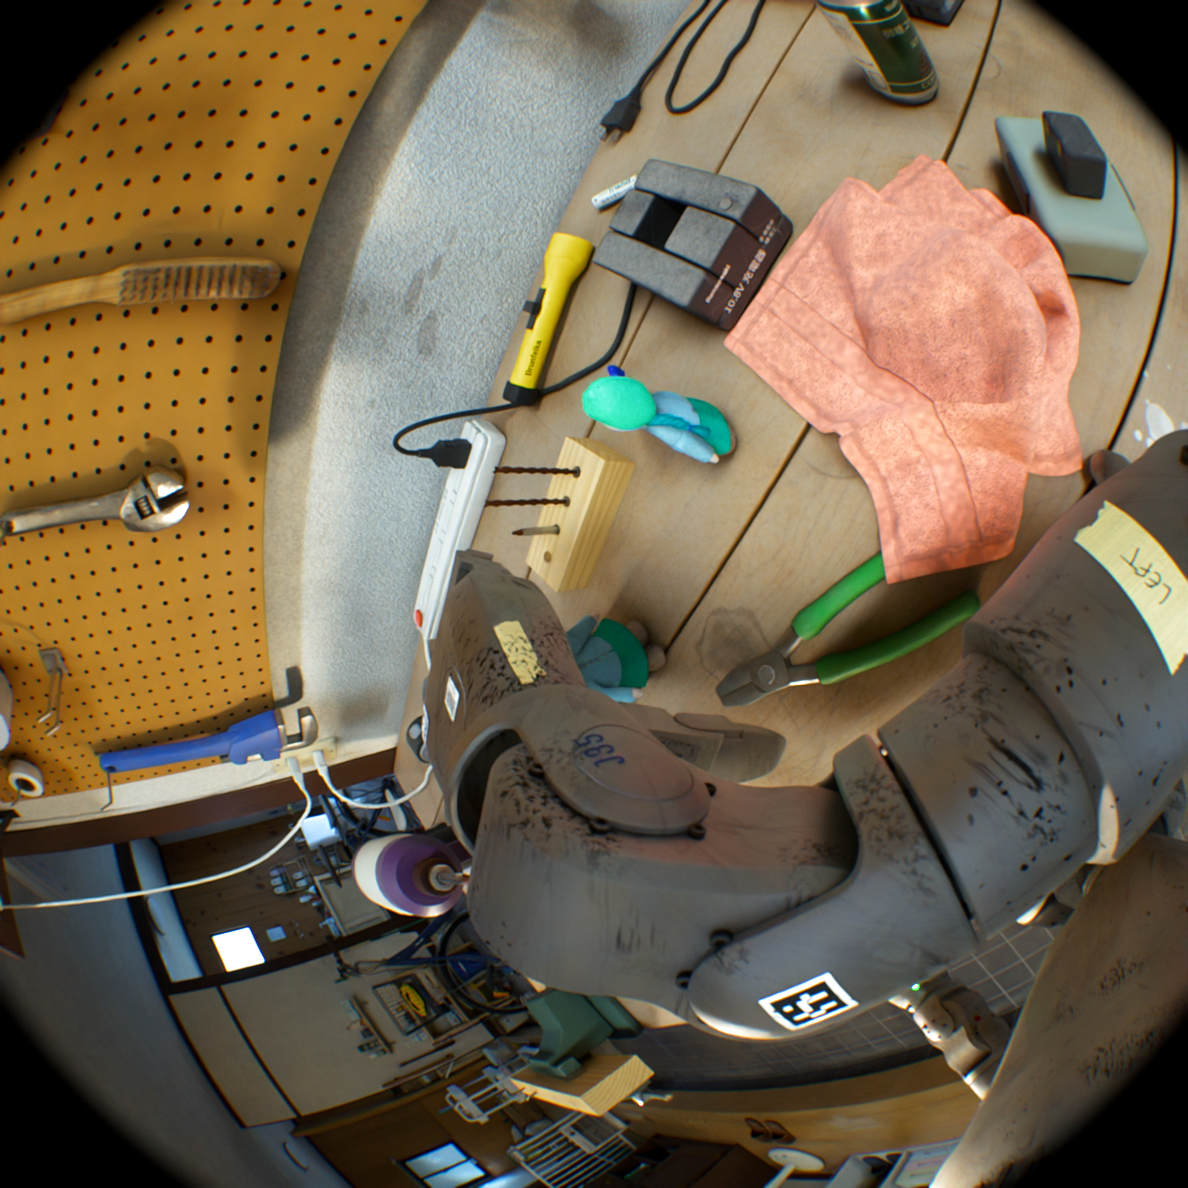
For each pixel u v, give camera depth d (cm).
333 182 23.2
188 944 285.8
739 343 27.4
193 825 56.6
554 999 47.4
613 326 34.5
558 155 31.7
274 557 43.3
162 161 11.3
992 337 14.1
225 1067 133.2
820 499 25.9
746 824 9.0
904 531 21.6
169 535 31.0
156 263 15.9
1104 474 12.6
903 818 6.3
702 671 33.3
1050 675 5.3
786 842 8.1
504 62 21.4
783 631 28.6
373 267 31.0
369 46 13.9
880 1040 92.4
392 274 32.5
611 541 37.8
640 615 36.7
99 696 31.8
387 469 46.3
